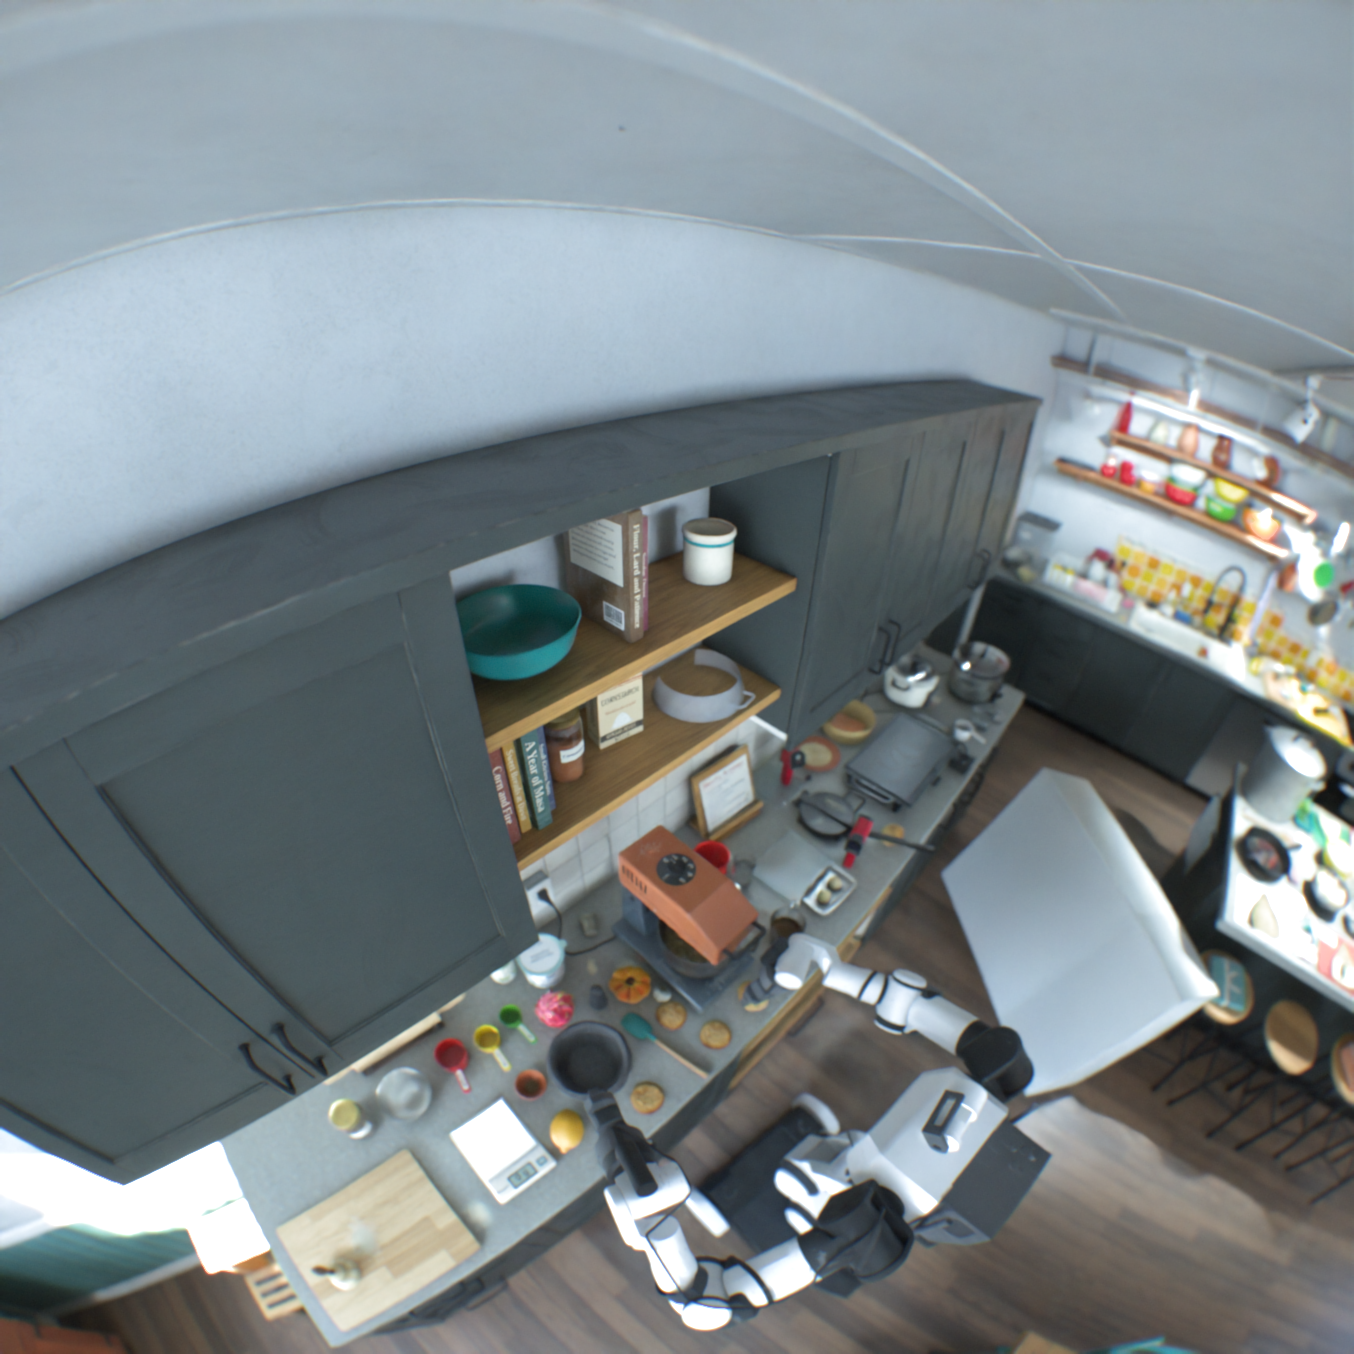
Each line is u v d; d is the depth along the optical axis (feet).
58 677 1.213
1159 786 10.393
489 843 2.726
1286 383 4.417
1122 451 10.436
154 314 1.572
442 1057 4.143
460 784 2.436
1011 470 6.649
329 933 2.240
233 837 1.754
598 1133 2.633
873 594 4.823
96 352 1.464
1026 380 9.155
